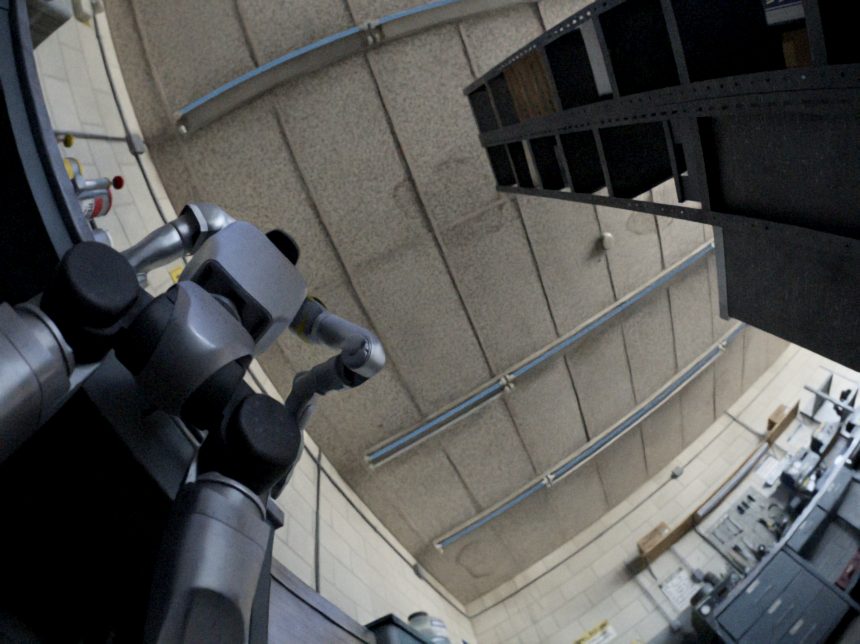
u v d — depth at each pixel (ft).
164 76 4.802
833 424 11.618
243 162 5.886
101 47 3.690
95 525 1.008
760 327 2.970
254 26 5.284
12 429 0.398
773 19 1.786
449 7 6.452
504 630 10.220
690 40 2.469
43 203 0.936
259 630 1.212
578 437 11.107
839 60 1.702
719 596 7.467
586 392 10.706
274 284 1.836
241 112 5.635
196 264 1.499
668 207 3.297
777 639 5.673
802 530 7.562
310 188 6.521
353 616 5.063
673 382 12.122
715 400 14.034
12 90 0.721
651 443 12.859
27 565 0.787
